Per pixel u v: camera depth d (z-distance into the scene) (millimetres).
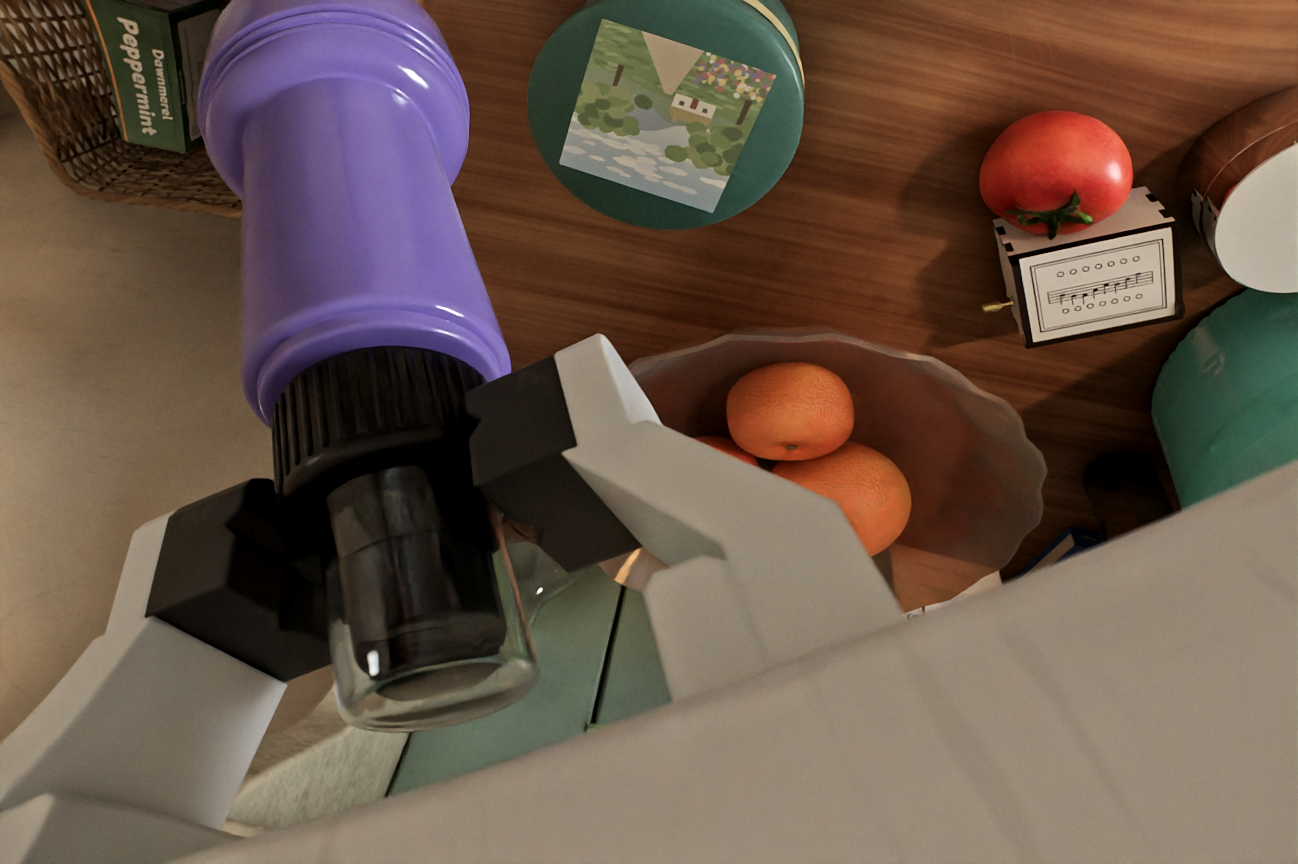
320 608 80
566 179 276
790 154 261
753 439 388
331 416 76
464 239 105
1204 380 353
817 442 385
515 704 478
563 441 66
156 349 717
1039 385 417
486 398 75
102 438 624
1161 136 312
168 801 69
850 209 358
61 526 553
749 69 241
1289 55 286
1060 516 488
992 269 371
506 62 329
